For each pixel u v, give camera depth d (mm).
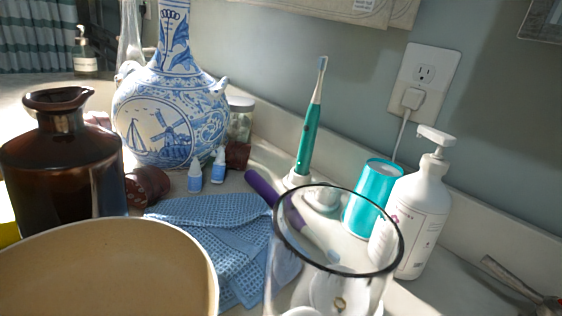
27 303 236
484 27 399
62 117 263
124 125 470
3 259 218
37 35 1429
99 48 1564
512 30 379
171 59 487
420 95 453
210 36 880
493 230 418
